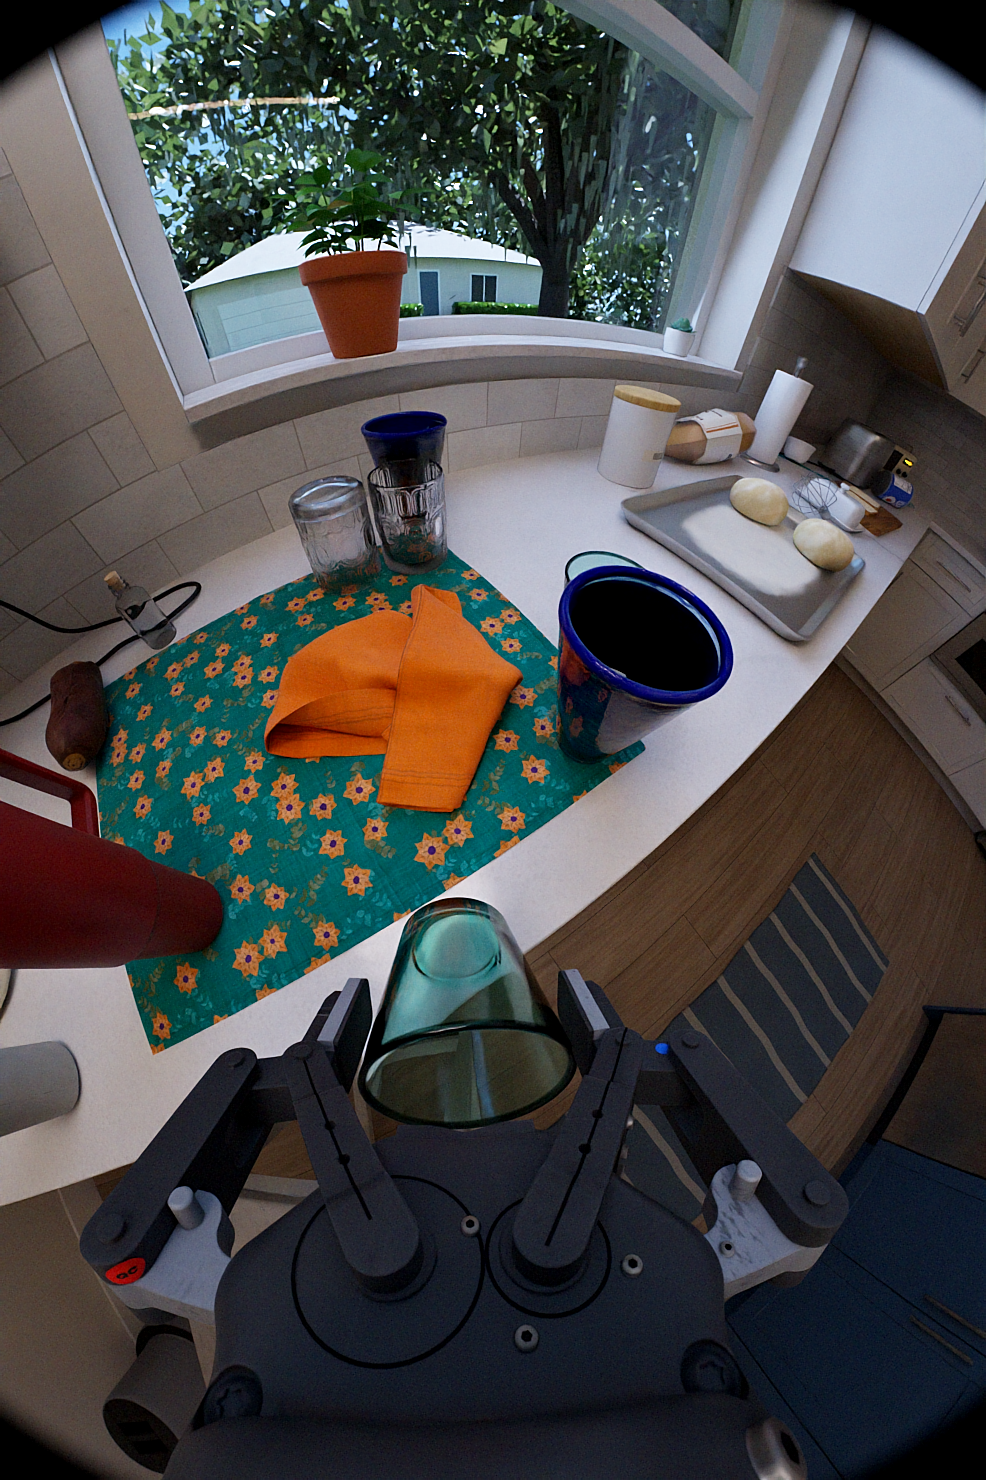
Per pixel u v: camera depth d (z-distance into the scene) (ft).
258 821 0.833
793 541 1.607
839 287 1.072
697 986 3.123
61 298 0.347
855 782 4.237
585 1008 0.325
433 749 0.886
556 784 0.904
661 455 1.569
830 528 1.376
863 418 3.430
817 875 3.598
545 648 1.110
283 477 1.273
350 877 0.784
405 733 0.896
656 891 3.595
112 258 0.357
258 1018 0.628
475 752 0.879
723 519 1.644
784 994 2.997
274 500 1.330
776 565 1.464
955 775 3.783
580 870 0.810
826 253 0.917
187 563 1.287
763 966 3.159
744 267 1.268
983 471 2.421
